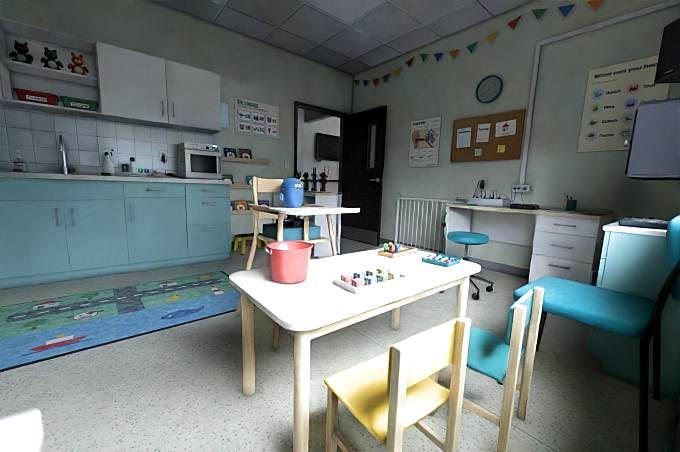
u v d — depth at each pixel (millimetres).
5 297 2094
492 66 3118
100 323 1757
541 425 1106
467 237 2384
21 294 2157
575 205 2577
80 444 961
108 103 2642
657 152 1303
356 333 1752
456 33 3399
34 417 178
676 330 1249
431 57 3671
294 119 4210
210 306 2050
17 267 2237
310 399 1199
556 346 1682
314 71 4319
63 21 2613
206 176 3097
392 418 655
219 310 1991
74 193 2388
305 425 870
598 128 2484
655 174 1313
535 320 1067
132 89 2739
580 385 1345
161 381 1276
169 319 1837
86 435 996
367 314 1006
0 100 2264
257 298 926
